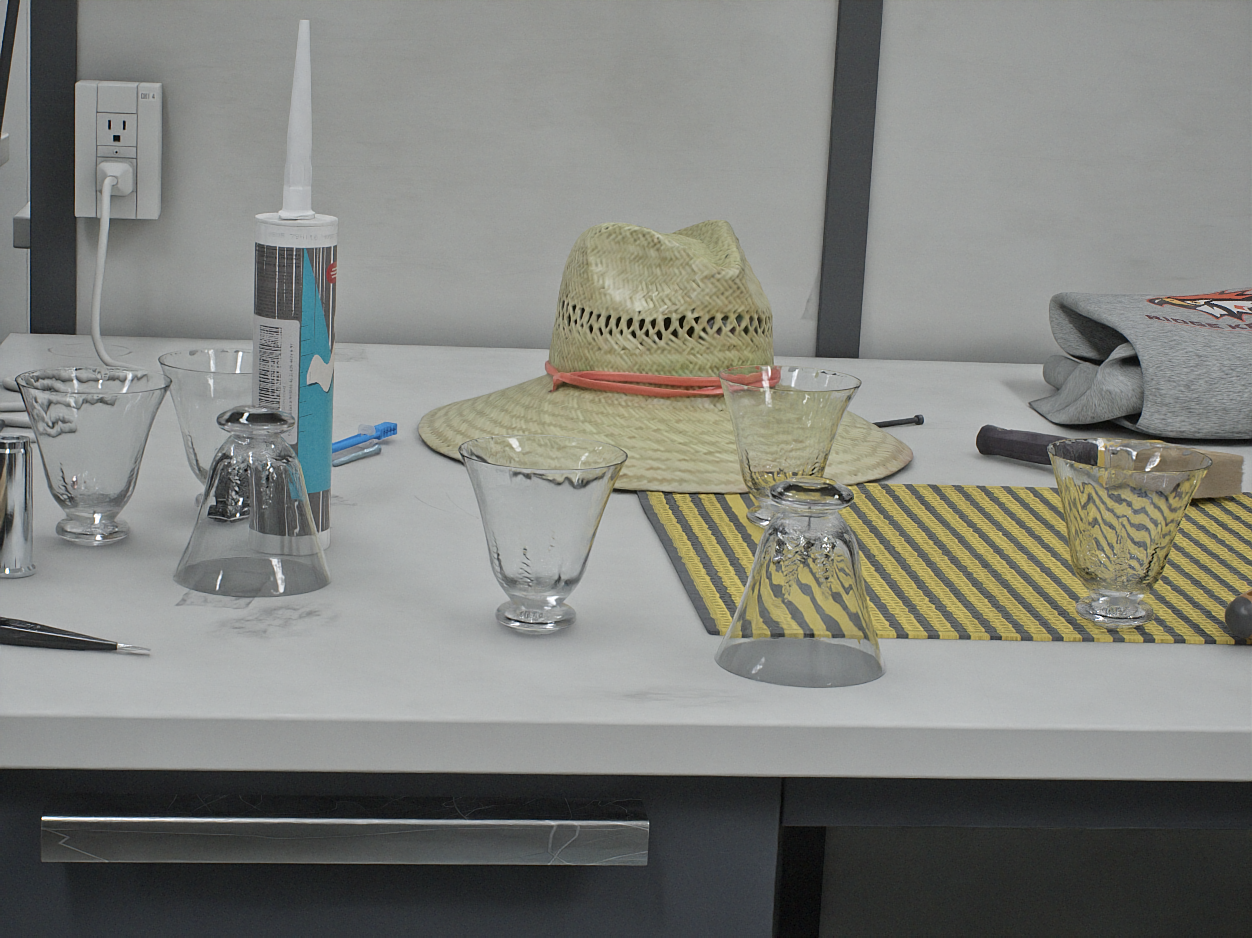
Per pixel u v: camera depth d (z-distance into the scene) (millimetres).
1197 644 1468
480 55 2315
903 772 1299
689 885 1331
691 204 2366
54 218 2295
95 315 2150
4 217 4563
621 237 1902
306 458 1557
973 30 2361
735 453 1821
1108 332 2291
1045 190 2401
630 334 1874
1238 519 1786
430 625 1427
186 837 1260
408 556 1577
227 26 2285
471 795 1307
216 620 1416
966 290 2413
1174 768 1315
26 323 4608
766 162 2366
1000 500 1808
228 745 1256
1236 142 2412
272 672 1325
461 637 1407
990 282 2414
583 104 2335
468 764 1272
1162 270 2430
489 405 1935
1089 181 2404
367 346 2327
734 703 1312
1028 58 2372
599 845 1285
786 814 1337
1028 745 1303
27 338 2278
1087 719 1315
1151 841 2555
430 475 1807
